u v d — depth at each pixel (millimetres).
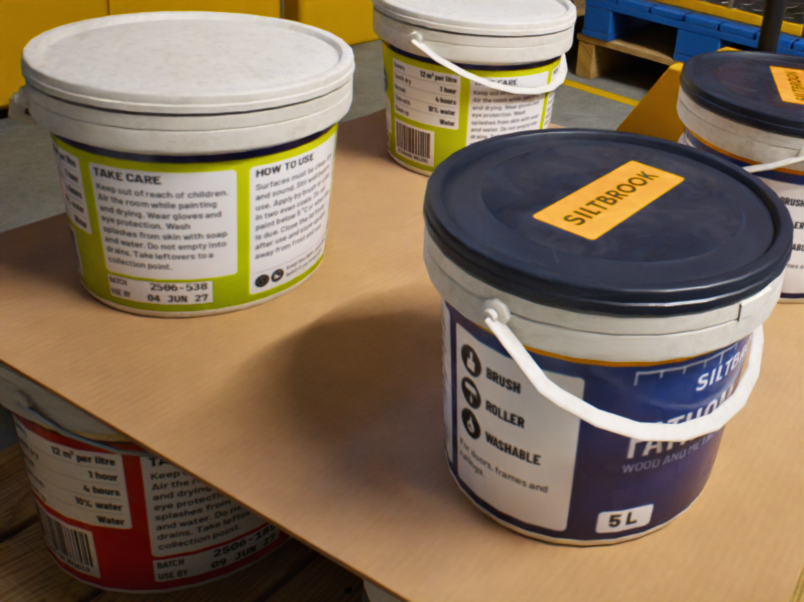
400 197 935
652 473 517
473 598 486
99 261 665
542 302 451
